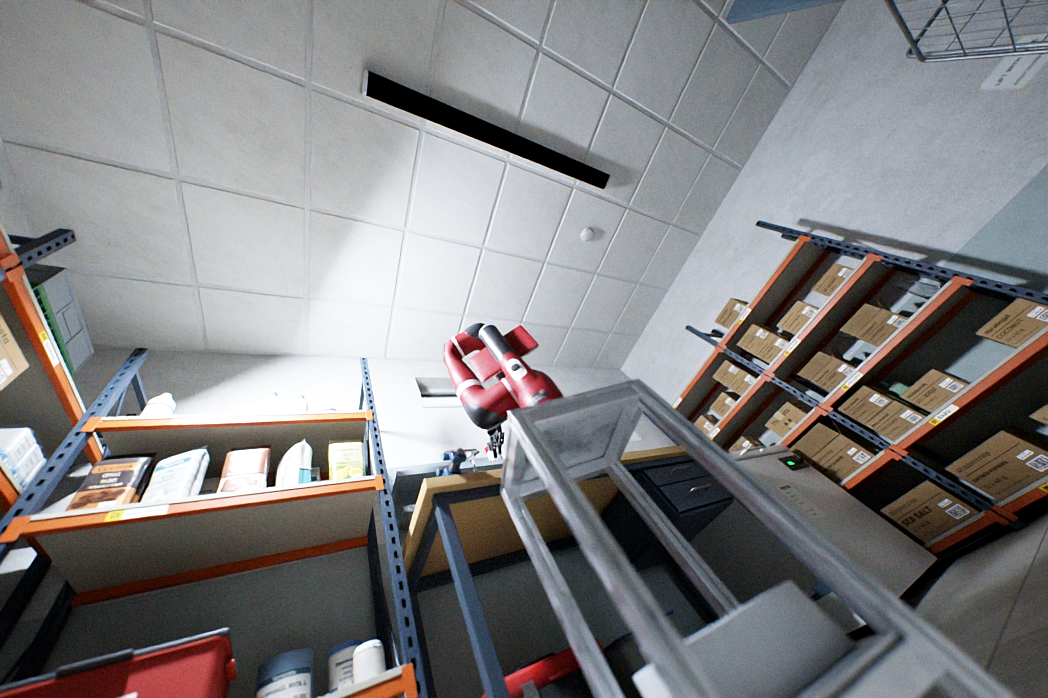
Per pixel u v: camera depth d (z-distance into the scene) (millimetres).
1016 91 1853
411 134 1982
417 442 2165
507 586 1577
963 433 1976
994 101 1913
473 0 1741
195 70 1539
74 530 923
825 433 2213
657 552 1636
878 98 2312
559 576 763
